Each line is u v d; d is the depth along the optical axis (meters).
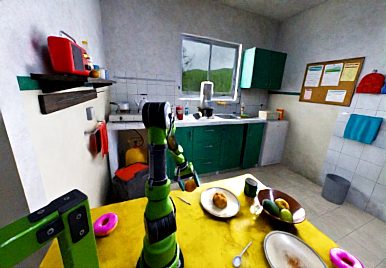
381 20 1.674
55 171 0.720
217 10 2.351
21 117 0.530
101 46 1.779
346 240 1.477
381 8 1.670
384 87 1.644
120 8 1.893
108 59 1.980
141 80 2.185
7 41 0.488
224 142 2.317
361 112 1.853
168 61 2.269
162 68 2.262
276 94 3.000
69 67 0.664
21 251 0.144
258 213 0.783
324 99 2.214
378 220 1.738
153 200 0.397
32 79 0.595
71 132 0.905
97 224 0.633
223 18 2.419
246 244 0.623
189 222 0.710
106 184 1.692
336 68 2.062
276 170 2.718
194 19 2.257
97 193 1.350
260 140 2.599
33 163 0.578
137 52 2.085
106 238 0.617
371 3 1.739
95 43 1.527
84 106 1.139
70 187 0.859
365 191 1.852
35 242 0.152
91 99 1.248
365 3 1.784
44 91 0.645
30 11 0.603
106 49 1.945
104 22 1.868
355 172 1.931
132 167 1.605
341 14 1.996
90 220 0.201
